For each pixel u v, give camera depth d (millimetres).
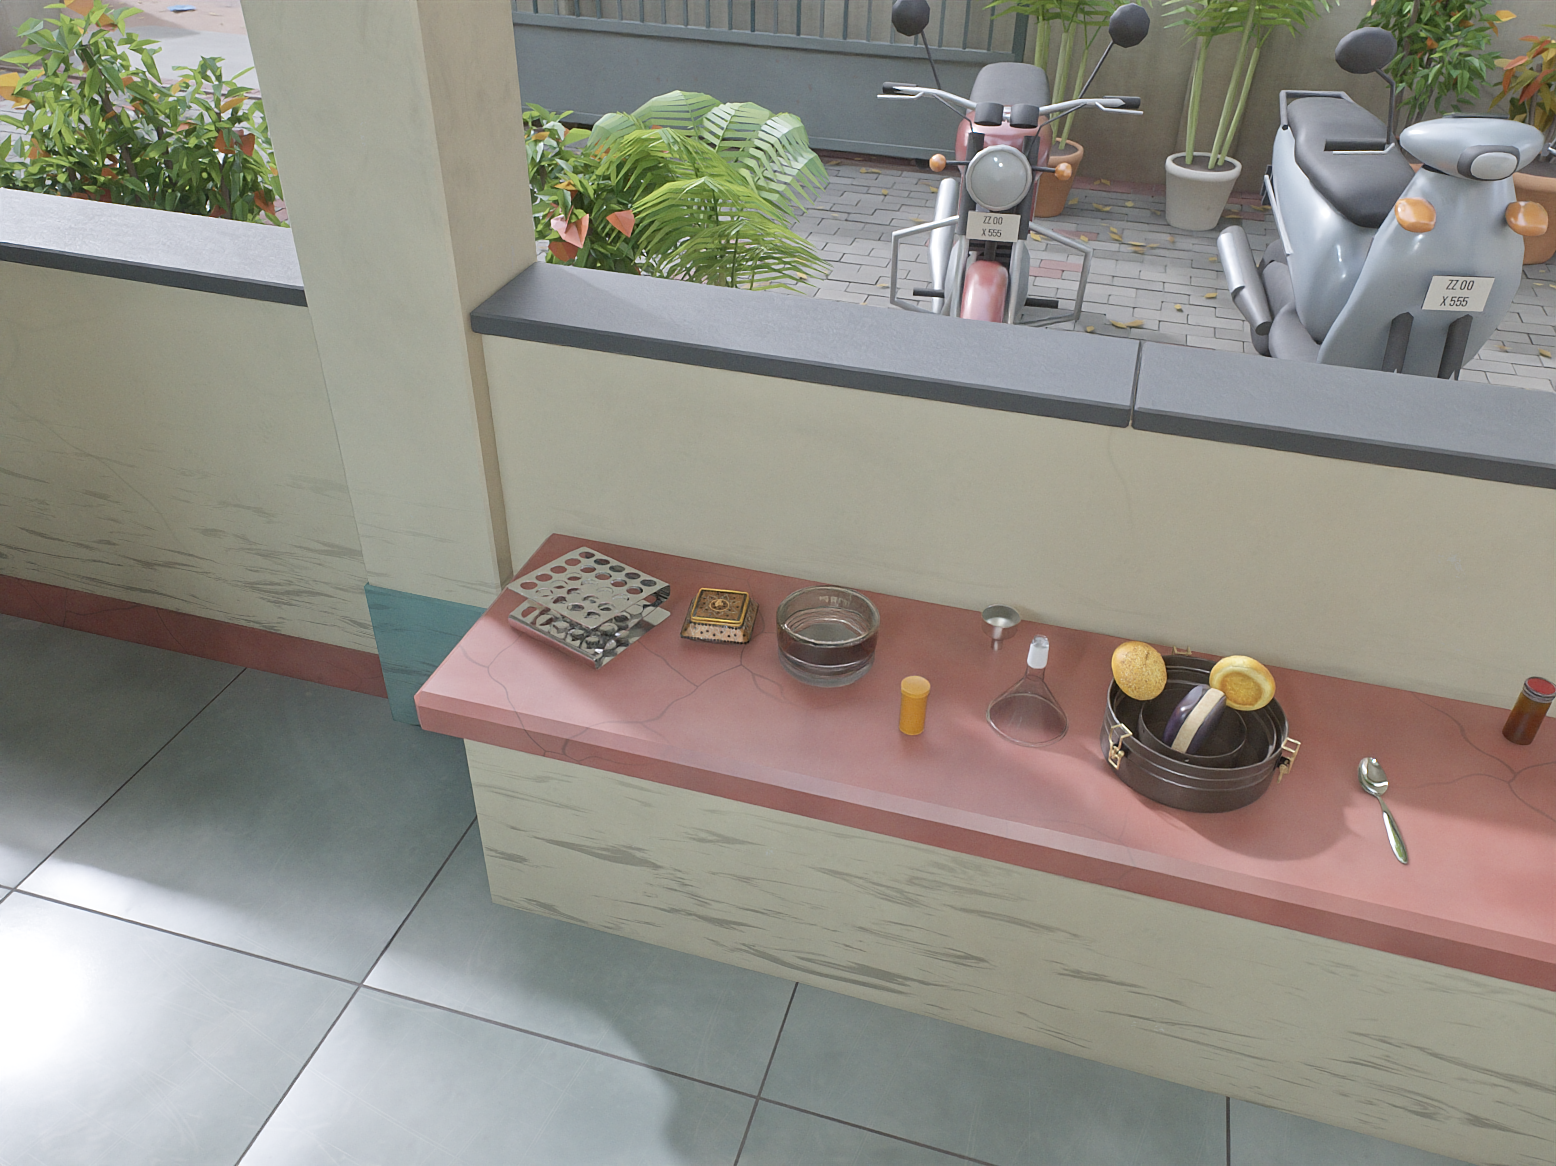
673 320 1726
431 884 1936
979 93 4375
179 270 1846
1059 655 1707
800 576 1865
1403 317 3320
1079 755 1544
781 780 1511
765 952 1781
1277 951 1491
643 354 1693
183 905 1896
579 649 1662
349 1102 1635
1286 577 1634
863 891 1647
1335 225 3829
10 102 7128
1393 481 1521
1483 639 1603
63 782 2106
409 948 1835
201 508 2160
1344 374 1616
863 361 1628
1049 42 6097
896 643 1723
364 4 1510
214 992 1770
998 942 1626
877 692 1636
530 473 1905
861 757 1534
